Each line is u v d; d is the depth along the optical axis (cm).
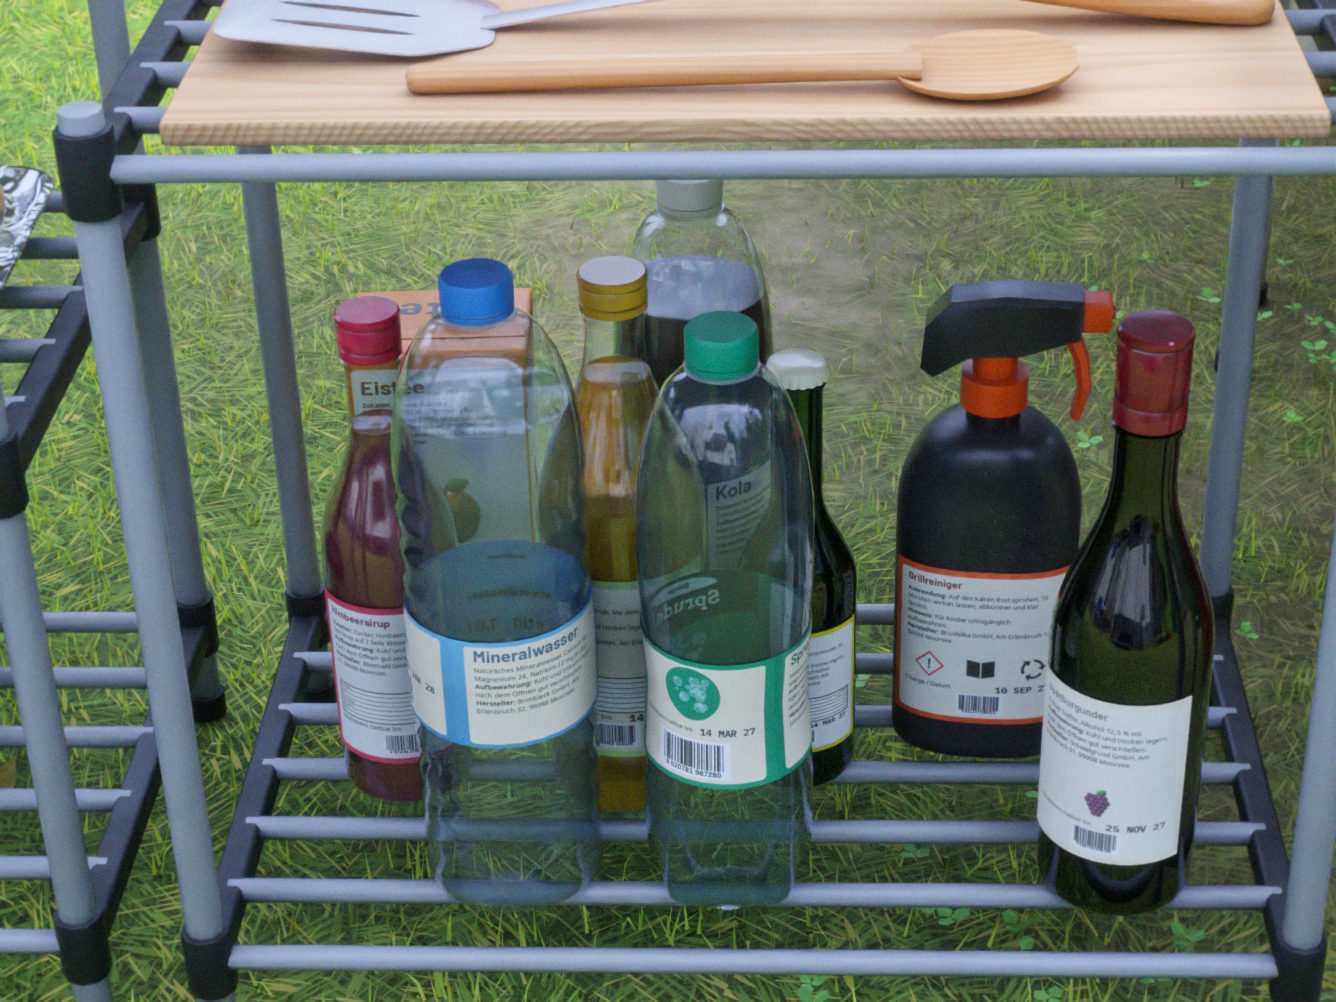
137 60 110.9
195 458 177.2
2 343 120.1
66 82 236.2
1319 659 111.6
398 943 133.6
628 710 126.9
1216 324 190.1
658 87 103.8
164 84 110.3
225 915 125.3
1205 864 137.3
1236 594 159.4
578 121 101.2
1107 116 100.1
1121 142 218.9
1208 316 191.2
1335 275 196.4
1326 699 112.0
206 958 122.1
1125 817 119.7
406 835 131.0
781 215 208.3
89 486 174.4
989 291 122.9
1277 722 147.9
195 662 144.8
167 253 205.3
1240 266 133.9
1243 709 137.5
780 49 107.0
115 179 101.9
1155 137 100.4
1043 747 121.8
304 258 203.8
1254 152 99.5
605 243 204.7
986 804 142.2
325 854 140.0
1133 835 120.2
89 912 123.1
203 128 102.0
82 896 122.4
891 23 109.2
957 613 129.5
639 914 132.7
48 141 225.4
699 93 103.2
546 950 122.4
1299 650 154.0
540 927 134.4
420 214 210.3
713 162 100.4
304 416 181.5
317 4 110.2
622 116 101.4
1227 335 136.3
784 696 118.6
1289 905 118.6
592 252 203.1
